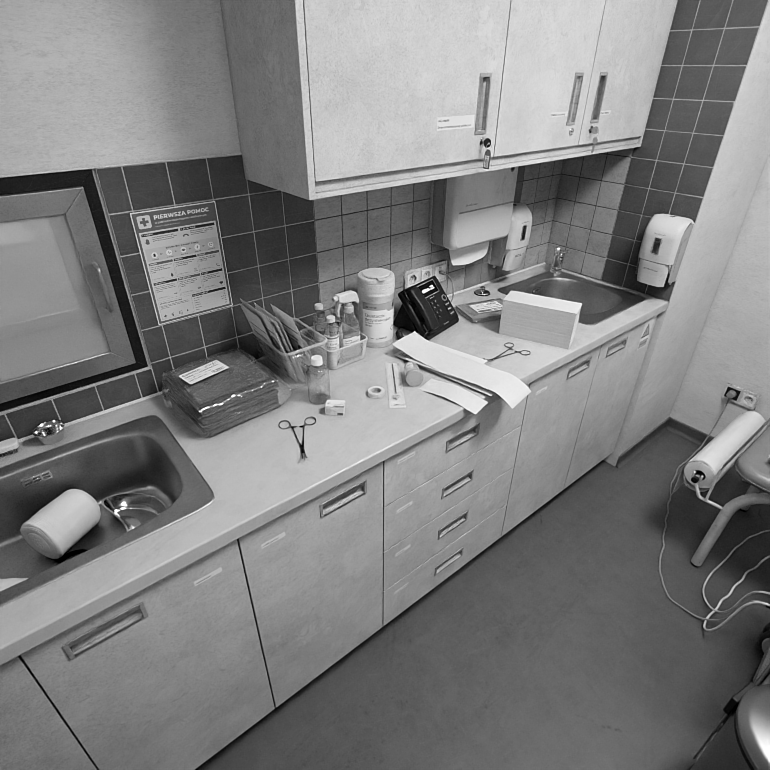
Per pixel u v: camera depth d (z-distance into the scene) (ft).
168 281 4.307
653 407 8.084
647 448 8.517
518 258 6.795
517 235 6.534
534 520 7.156
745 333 7.538
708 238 6.518
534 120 4.808
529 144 4.906
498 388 4.642
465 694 5.167
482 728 4.902
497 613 5.935
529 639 5.666
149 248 4.099
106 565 3.076
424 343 5.331
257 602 3.924
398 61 3.644
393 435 4.169
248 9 3.458
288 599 4.163
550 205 7.314
